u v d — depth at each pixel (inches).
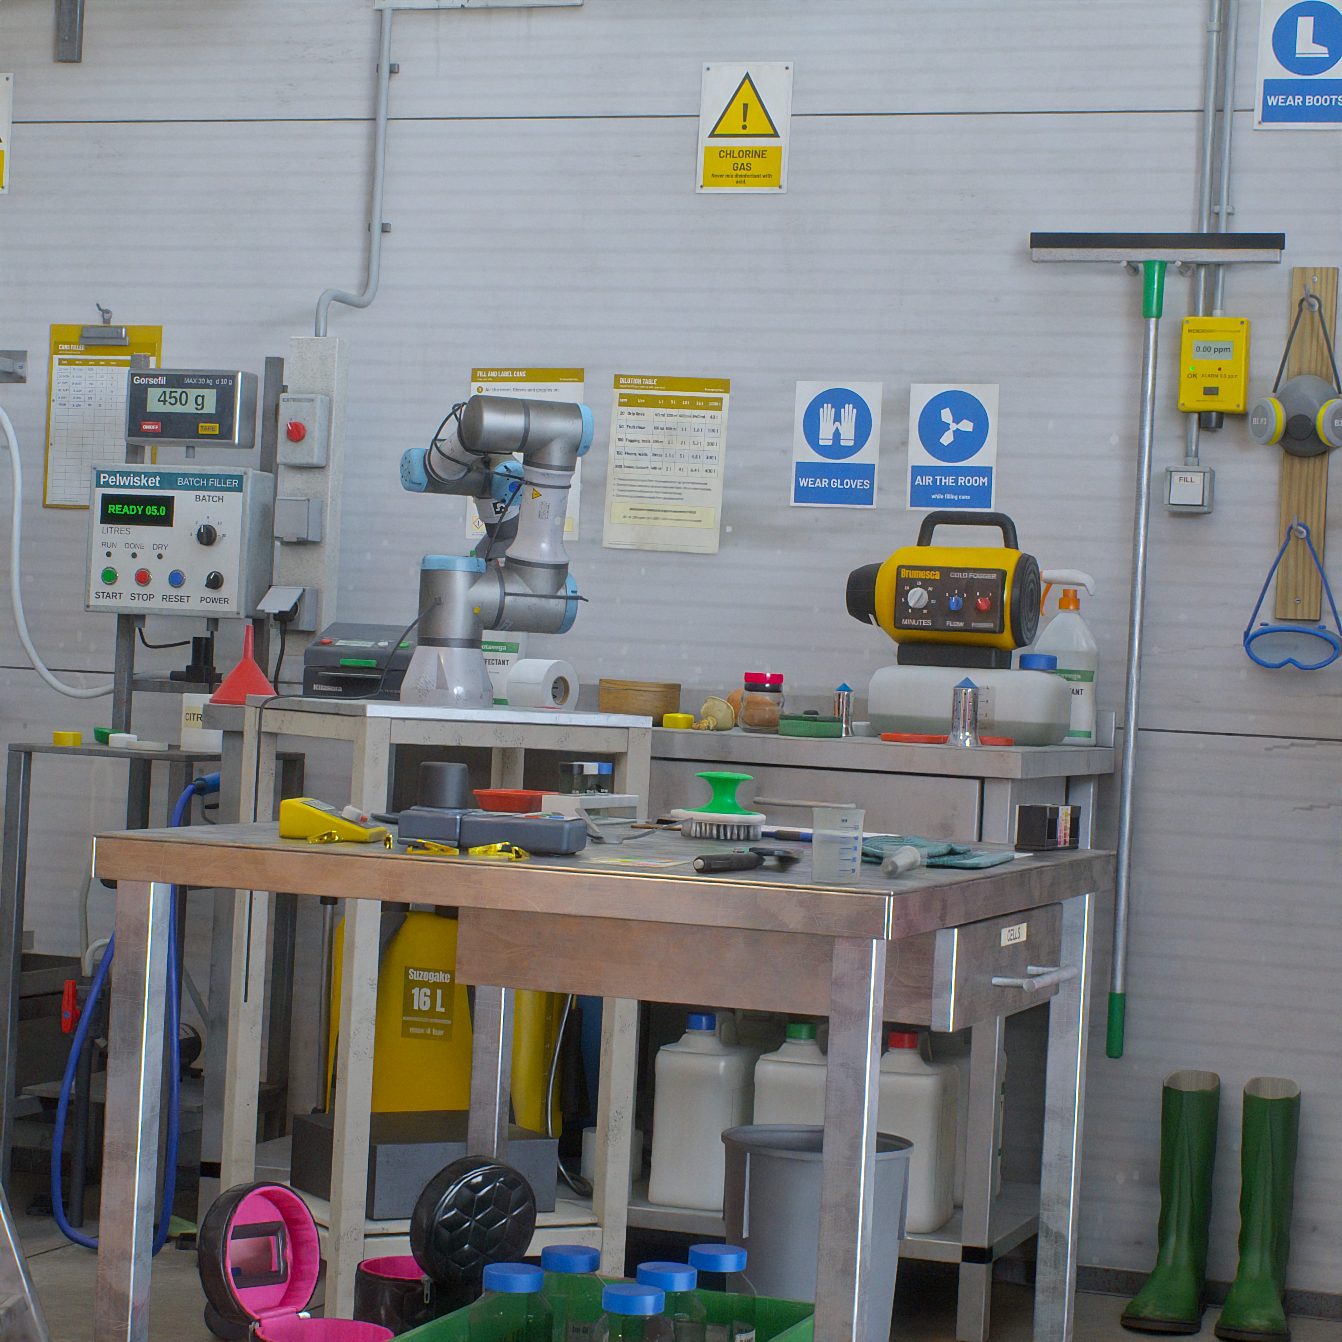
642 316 213.85
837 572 209.05
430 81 219.27
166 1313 181.42
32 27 229.68
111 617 226.76
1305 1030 198.52
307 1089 221.06
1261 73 200.28
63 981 218.17
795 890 100.77
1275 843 199.33
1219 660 200.68
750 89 211.44
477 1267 122.89
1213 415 199.42
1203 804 200.86
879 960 101.12
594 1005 203.01
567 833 108.50
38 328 229.11
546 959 113.44
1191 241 199.49
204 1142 195.10
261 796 175.00
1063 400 204.26
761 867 108.50
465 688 171.00
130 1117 109.18
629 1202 187.24
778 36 211.01
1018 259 205.39
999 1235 182.47
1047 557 204.43
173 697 225.02
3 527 229.78
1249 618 200.10
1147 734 202.11
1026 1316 193.34
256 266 223.43
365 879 105.69
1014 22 205.74
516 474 179.22
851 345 208.99
